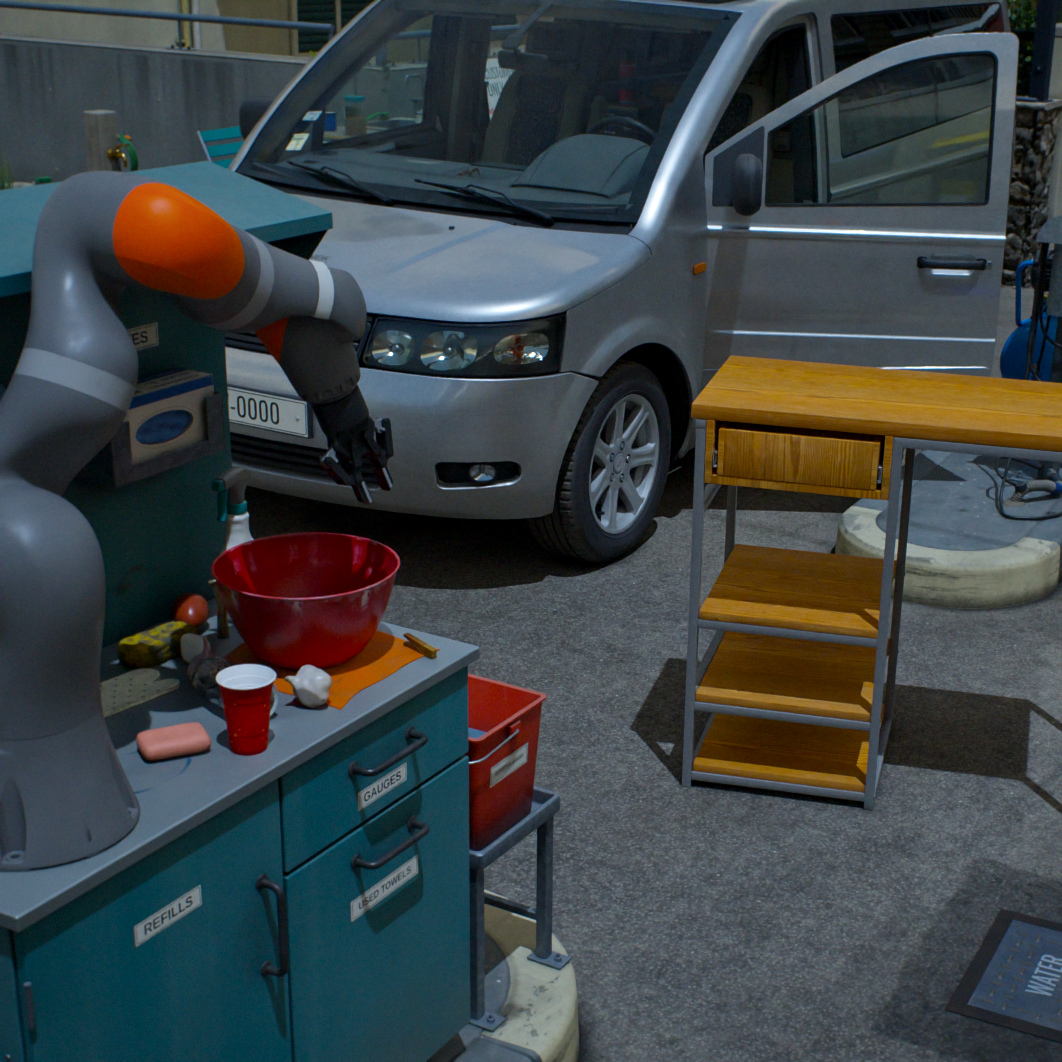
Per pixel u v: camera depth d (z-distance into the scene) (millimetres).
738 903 3858
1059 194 10799
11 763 2086
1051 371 6233
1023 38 13337
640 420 5841
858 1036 3414
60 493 2150
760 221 5930
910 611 5535
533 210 5719
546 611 5420
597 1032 3394
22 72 11573
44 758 2097
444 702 2756
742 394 4121
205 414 2725
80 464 2130
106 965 2177
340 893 2603
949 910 3863
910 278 5996
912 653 5217
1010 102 5863
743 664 4455
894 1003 3523
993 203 5932
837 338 6062
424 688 2675
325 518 6157
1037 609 5592
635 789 4341
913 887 3950
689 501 6489
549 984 3282
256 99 6799
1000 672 5108
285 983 2523
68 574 2024
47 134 11644
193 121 11115
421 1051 2904
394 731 2647
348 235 5618
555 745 4553
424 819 2771
